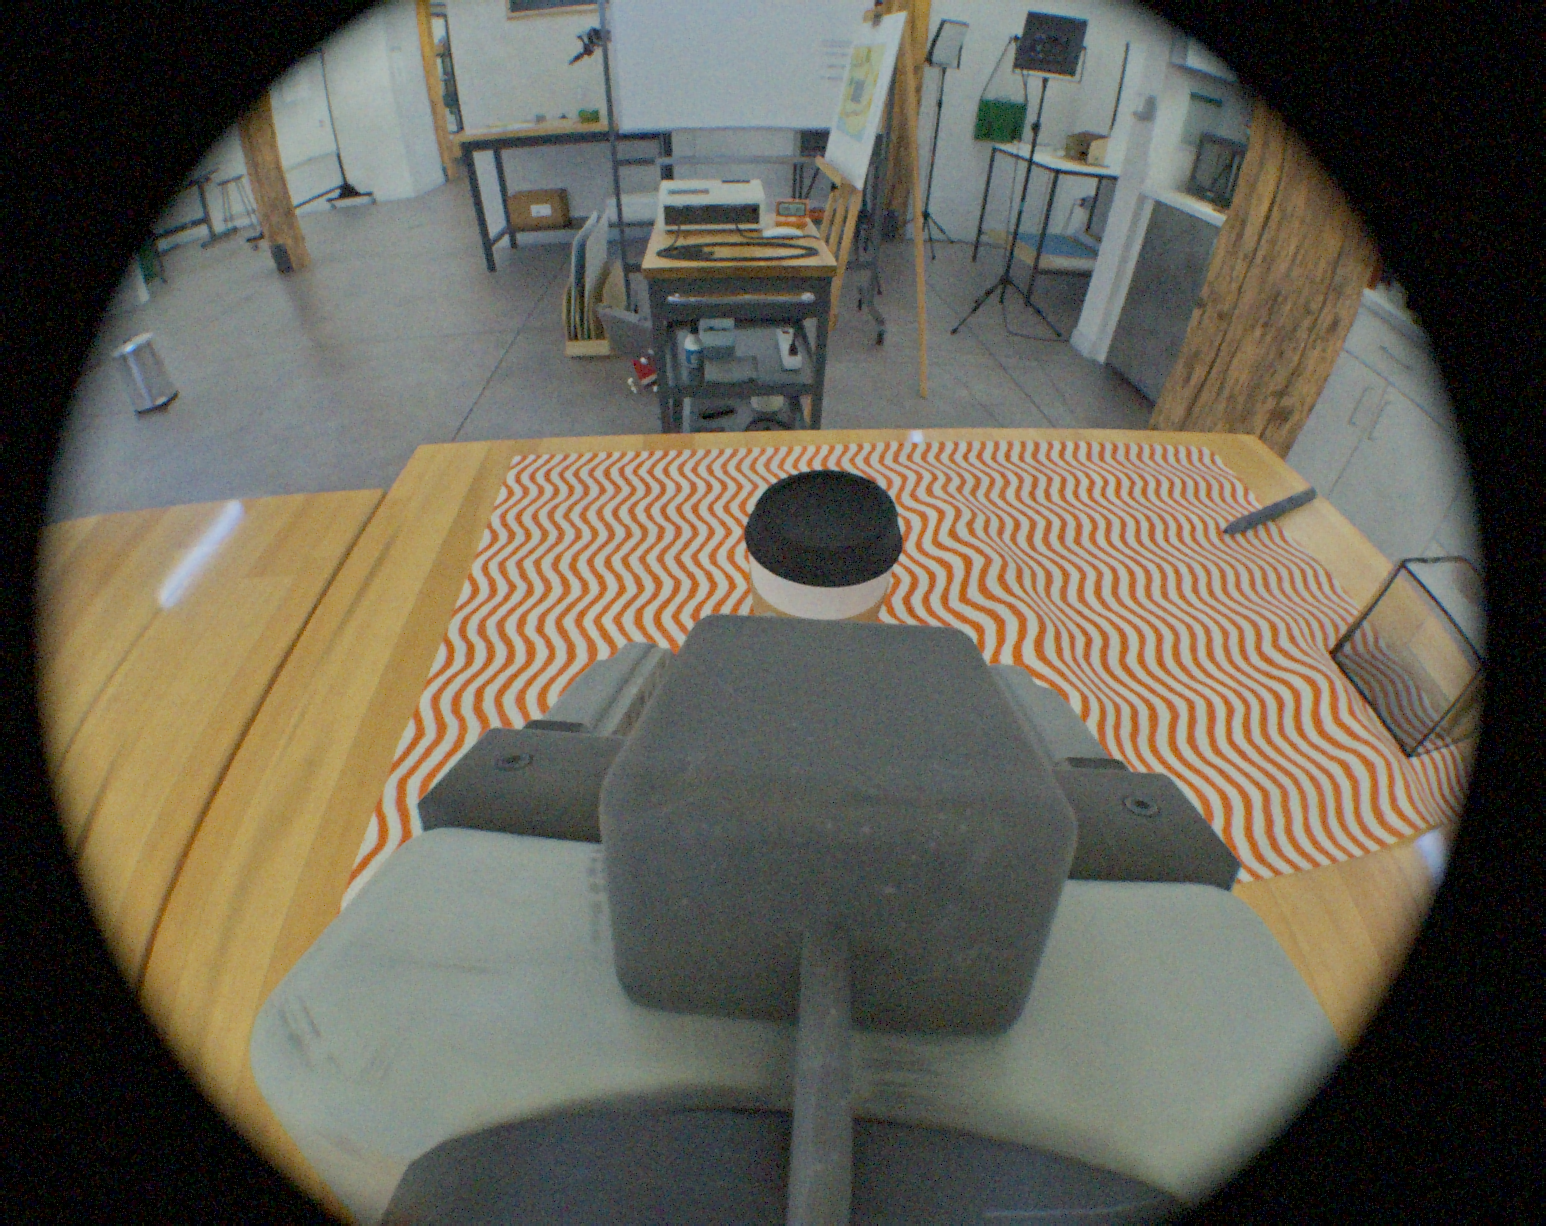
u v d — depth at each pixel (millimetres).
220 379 3069
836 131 2261
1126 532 428
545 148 4349
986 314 3634
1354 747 288
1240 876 250
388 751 295
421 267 4453
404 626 356
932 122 4384
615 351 3075
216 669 330
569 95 4116
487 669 333
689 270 1485
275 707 312
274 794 276
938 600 375
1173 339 2558
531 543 411
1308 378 1409
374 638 349
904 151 4473
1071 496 458
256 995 212
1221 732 305
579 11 3732
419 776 285
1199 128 2388
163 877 241
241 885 243
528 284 4008
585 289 3078
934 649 62
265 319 3775
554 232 4768
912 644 63
